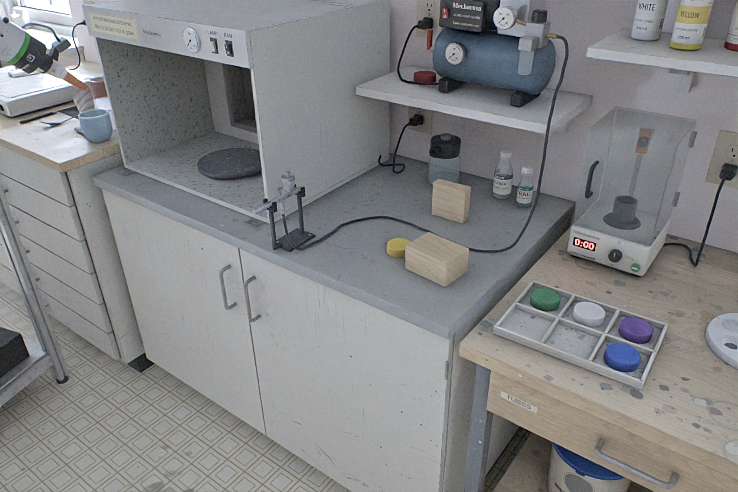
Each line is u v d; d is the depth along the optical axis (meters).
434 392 1.267
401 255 1.351
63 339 2.387
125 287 2.019
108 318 2.035
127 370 2.226
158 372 2.214
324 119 1.540
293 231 1.454
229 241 1.470
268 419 1.775
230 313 1.648
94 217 1.849
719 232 1.397
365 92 1.524
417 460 1.407
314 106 1.494
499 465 1.834
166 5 1.563
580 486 1.418
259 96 1.338
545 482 1.582
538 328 1.153
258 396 1.752
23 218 2.077
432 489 1.419
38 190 1.893
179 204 1.603
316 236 1.443
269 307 1.516
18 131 1.938
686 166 1.380
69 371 2.227
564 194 1.594
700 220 1.412
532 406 1.114
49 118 2.044
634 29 1.216
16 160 1.899
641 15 1.193
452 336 1.180
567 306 1.192
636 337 1.104
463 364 1.274
